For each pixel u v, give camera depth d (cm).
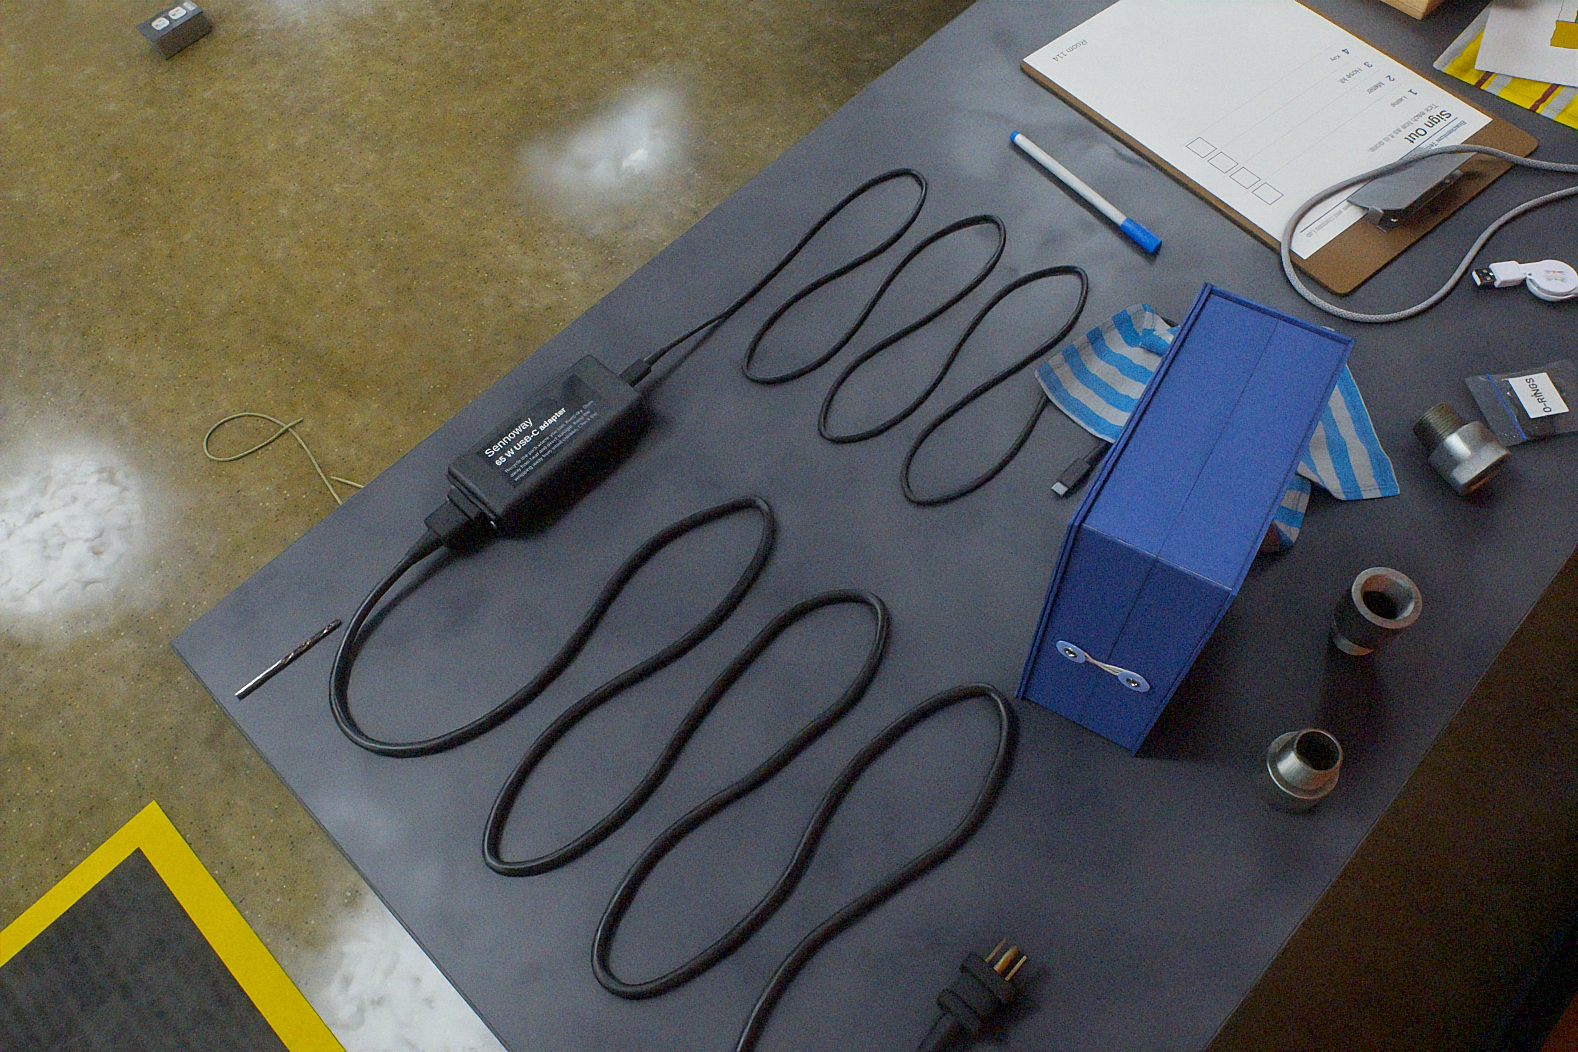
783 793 64.3
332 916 138.8
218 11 224.7
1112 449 49.7
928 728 65.4
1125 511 48.4
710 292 81.9
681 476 74.8
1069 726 64.8
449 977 61.2
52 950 138.1
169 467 172.4
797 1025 58.6
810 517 72.6
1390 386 73.7
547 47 210.4
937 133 87.4
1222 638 66.6
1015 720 65.2
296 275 188.7
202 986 134.8
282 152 203.1
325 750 67.7
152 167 204.4
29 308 190.6
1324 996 125.9
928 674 67.0
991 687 65.5
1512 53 86.7
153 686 155.3
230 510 167.8
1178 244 80.5
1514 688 140.2
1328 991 126.1
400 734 67.8
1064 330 77.3
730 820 63.8
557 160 196.3
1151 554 47.4
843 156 87.1
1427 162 81.0
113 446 175.2
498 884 63.2
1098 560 49.6
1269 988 126.8
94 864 143.5
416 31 215.9
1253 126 84.9
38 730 153.5
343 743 67.9
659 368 79.1
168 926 138.5
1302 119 84.9
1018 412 75.0
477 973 61.1
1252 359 51.4
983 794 62.7
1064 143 85.9
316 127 205.4
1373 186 80.8
